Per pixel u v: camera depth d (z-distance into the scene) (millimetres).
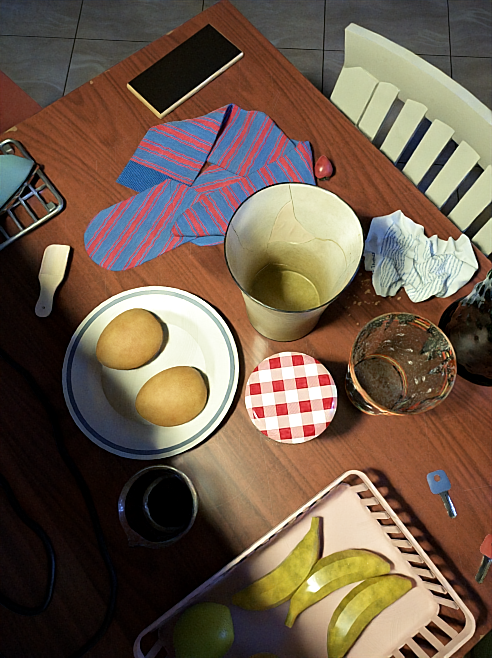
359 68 716
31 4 1736
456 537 549
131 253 645
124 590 538
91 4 1733
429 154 713
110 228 656
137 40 1688
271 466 572
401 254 628
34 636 526
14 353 612
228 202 653
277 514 557
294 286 620
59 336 618
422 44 1670
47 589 533
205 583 475
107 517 559
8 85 1091
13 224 661
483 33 1680
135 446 562
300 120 702
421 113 686
